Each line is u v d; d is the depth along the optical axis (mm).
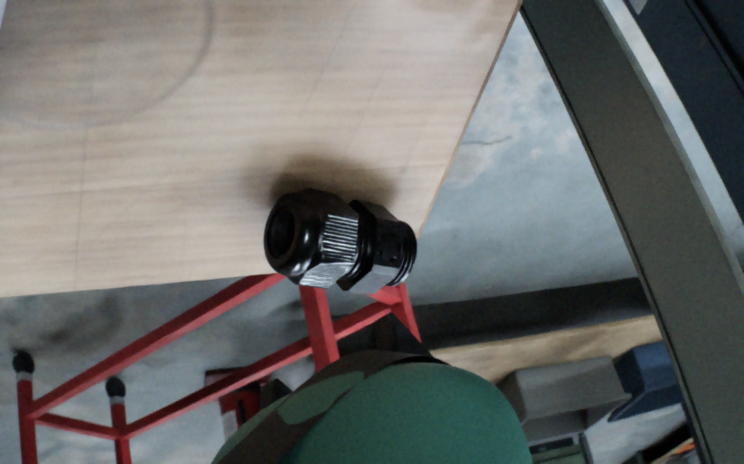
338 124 200
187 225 223
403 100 198
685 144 1924
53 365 2189
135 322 2069
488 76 200
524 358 2386
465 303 2442
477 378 143
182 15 157
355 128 203
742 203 961
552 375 2488
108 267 232
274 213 218
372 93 193
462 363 2287
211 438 3042
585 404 2439
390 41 178
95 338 2099
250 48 170
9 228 203
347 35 174
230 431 2433
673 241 180
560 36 222
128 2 150
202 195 212
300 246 206
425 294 2319
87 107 172
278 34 168
